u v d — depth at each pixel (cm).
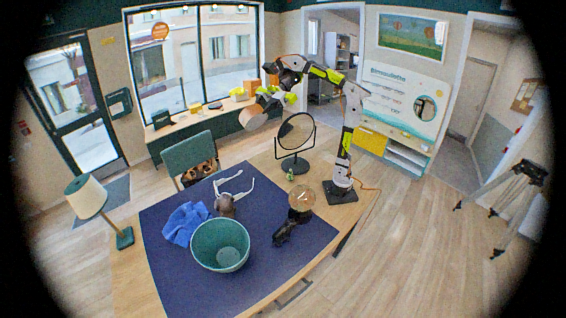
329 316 74.0
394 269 95.2
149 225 55.2
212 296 36.6
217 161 200.5
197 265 45.2
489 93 174.2
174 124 214.0
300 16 243.4
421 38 128.6
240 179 83.7
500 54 129.3
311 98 407.7
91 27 89.1
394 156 207.6
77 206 25.7
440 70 128.5
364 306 75.8
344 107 404.0
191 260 46.4
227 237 53.0
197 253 41.8
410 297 71.4
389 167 206.6
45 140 88.4
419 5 108.1
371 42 183.5
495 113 151.4
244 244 50.2
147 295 30.9
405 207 147.7
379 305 73.6
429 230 117.0
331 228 59.9
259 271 46.0
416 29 127.4
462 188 153.7
